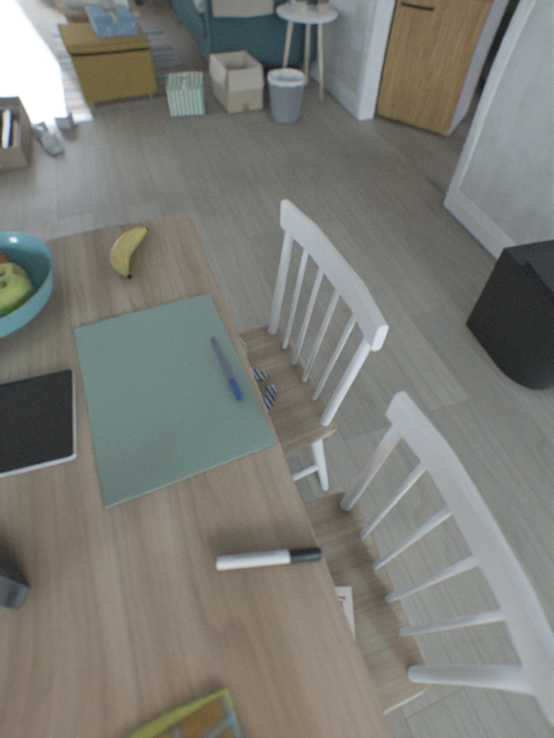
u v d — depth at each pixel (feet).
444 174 8.475
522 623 1.532
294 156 8.649
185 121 9.426
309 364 3.347
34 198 7.494
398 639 2.462
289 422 3.296
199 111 9.588
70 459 2.031
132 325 2.550
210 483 1.998
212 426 2.164
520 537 4.285
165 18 14.139
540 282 4.504
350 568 2.693
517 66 5.632
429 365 5.569
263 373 3.554
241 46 9.984
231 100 9.485
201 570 1.776
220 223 7.223
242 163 8.408
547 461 4.806
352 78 9.578
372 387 5.324
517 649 1.578
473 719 3.400
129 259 2.920
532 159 5.801
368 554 2.747
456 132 9.669
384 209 7.652
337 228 7.269
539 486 4.622
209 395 2.275
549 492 4.583
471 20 7.731
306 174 8.256
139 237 2.948
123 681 1.530
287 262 3.265
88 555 1.790
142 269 2.865
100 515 1.893
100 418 2.169
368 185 8.106
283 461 2.077
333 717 1.491
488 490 4.580
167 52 12.134
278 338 3.809
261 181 8.046
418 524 4.337
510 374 5.431
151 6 14.656
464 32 7.881
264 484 2.005
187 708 1.479
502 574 1.618
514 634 1.587
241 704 1.504
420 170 8.495
